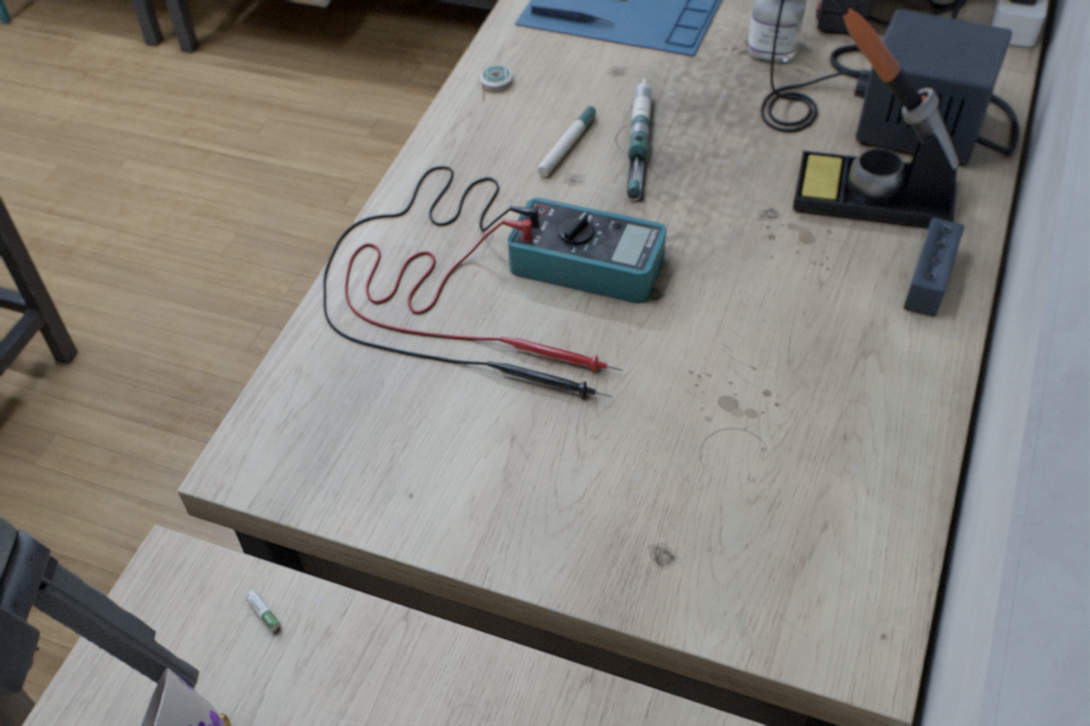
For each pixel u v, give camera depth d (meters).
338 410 1.025
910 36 1.131
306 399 1.035
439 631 0.884
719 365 1.023
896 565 0.889
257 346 2.252
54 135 2.714
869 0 1.259
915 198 1.108
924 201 1.108
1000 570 0.645
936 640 0.868
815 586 0.883
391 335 1.075
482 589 0.907
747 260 1.099
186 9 2.802
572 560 0.913
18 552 0.505
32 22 3.017
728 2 1.357
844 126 1.206
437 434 1.000
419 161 1.224
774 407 0.990
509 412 1.009
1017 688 0.598
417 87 2.719
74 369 2.252
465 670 0.863
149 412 2.171
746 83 1.262
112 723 0.858
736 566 0.899
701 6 1.351
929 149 1.062
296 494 0.972
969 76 1.087
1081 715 0.587
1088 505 0.661
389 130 2.629
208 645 0.892
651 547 0.915
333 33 2.881
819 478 0.943
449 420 1.008
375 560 0.940
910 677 0.833
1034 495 0.668
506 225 1.081
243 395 1.044
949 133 1.130
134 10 3.014
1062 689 0.596
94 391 2.213
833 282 1.073
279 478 0.984
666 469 0.959
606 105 1.258
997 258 1.076
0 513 2.053
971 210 1.117
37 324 2.148
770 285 1.077
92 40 2.944
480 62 1.323
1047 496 0.667
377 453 0.992
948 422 0.967
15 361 2.278
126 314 2.334
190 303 2.339
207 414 2.157
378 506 0.959
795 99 1.235
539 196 1.176
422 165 1.220
